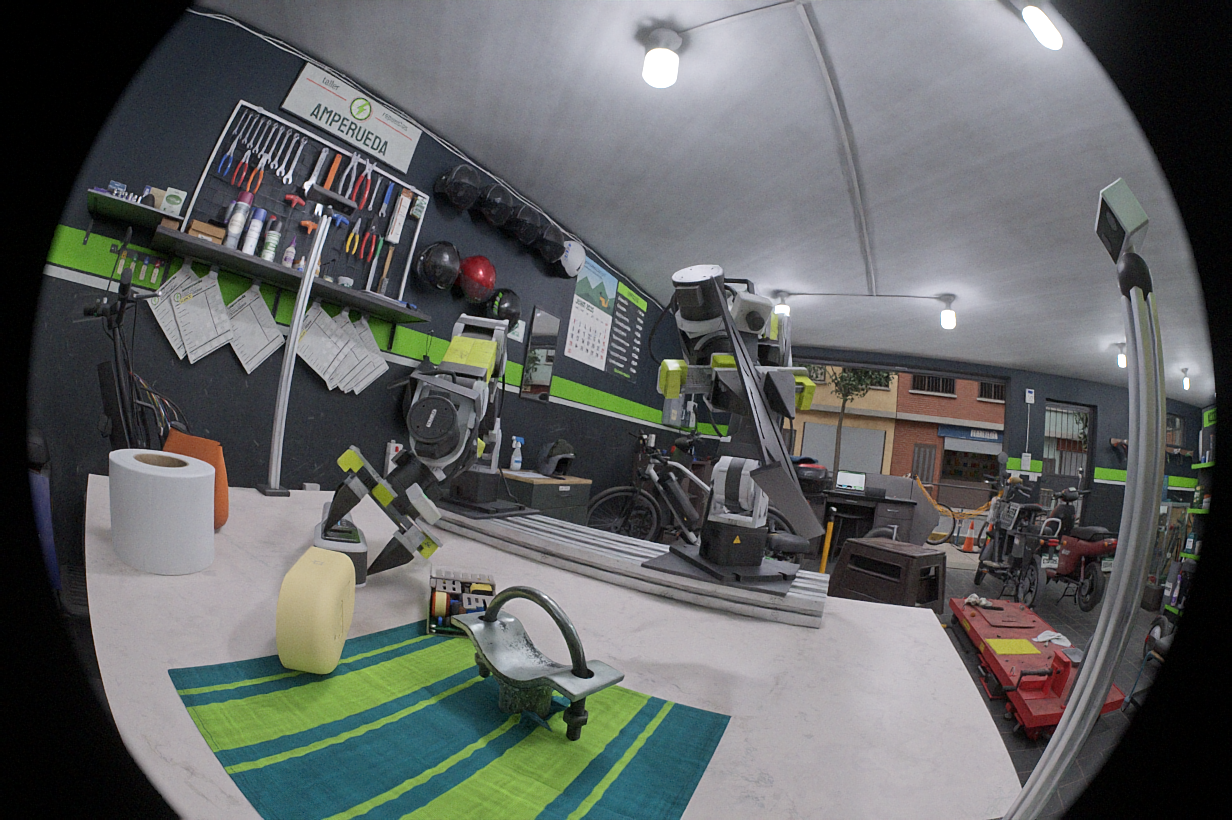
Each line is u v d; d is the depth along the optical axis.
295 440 1.710
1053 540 2.179
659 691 0.364
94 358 0.803
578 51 1.493
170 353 1.139
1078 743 0.089
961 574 3.946
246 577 0.377
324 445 1.848
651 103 1.801
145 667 0.152
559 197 2.839
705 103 1.740
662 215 2.922
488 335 0.705
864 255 2.868
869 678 0.391
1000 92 1.029
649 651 0.451
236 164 1.217
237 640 0.259
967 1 0.688
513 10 1.252
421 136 2.044
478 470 0.901
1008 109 1.091
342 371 1.856
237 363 1.425
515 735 0.266
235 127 1.138
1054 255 1.913
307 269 0.782
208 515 0.364
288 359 0.774
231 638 0.257
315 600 0.258
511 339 2.940
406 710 0.262
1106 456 3.540
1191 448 2.454
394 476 0.512
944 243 2.363
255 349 1.467
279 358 1.604
